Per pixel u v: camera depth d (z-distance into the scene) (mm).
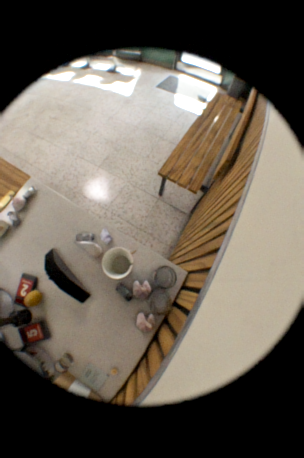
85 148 1890
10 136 1996
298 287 132
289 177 248
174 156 1289
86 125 2025
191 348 261
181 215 1619
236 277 265
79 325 469
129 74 2489
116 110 2128
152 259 538
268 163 375
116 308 488
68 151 1878
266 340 133
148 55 2491
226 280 292
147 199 1673
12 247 543
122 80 2412
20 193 615
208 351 213
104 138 1944
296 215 190
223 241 403
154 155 1861
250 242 282
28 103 2261
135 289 473
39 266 524
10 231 562
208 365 191
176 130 2006
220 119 1464
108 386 410
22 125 2064
